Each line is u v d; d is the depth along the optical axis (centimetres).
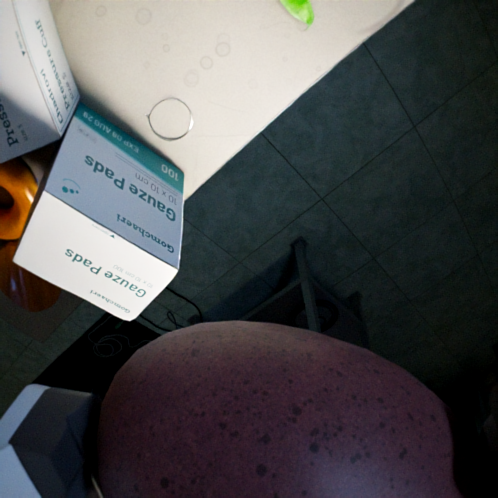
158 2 30.2
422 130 129.9
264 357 5.3
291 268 169.1
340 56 34.6
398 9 31.6
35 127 29.3
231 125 38.5
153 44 32.6
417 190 147.0
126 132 37.9
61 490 5.2
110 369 210.2
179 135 38.8
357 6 31.5
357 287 181.0
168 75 34.7
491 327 221.7
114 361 205.1
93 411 6.3
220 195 142.2
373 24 32.6
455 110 124.8
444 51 110.7
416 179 143.6
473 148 135.3
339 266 170.8
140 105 36.3
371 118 126.3
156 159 39.2
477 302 200.9
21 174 36.5
